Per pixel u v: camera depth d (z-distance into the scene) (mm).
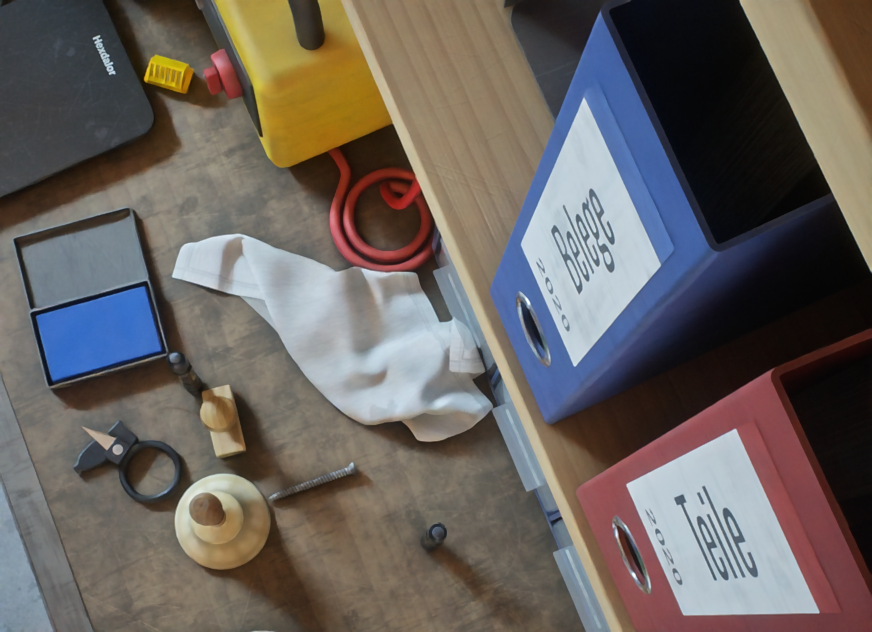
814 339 638
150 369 1229
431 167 651
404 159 1269
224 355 1232
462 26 665
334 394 1215
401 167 1268
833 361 371
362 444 1219
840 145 234
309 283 1227
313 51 1075
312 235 1255
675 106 457
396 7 666
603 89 366
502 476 1216
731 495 394
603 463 626
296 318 1224
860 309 642
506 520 1209
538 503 1212
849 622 340
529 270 538
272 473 1213
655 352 512
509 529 1207
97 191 1259
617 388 596
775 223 336
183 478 1211
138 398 1224
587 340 489
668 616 535
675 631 534
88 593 1191
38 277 1240
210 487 1192
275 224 1256
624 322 434
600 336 470
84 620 1186
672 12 366
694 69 425
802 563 356
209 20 1195
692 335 515
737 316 524
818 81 233
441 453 1219
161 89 1279
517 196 649
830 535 330
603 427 629
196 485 1203
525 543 1205
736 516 397
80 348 1217
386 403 1206
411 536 1205
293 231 1255
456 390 1220
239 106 1277
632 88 344
